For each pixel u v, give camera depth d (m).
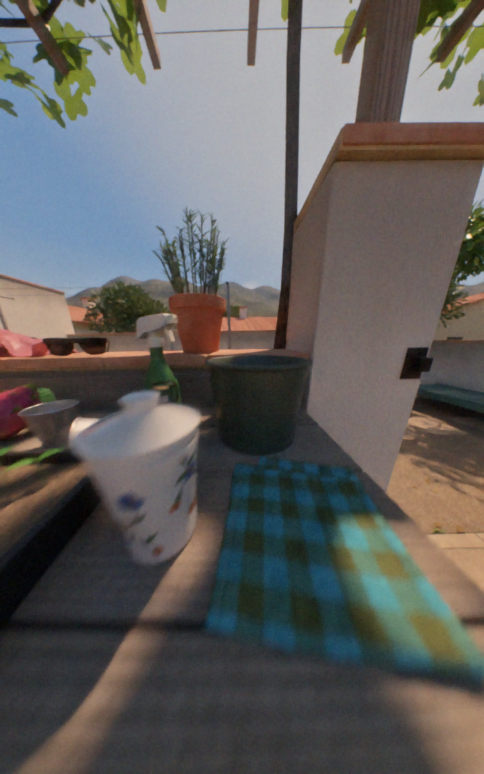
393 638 0.094
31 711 0.081
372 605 0.109
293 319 0.564
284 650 0.097
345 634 0.097
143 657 0.095
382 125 0.292
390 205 0.340
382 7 0.331
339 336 0.414
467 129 0.292
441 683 0.086
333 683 0.087
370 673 0.089
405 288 0.383
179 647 0.098
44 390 0.394
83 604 0.116
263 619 0.105
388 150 0.306
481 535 0.909
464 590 0.118
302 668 0.091
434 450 1.613
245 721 0.078
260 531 0.155
